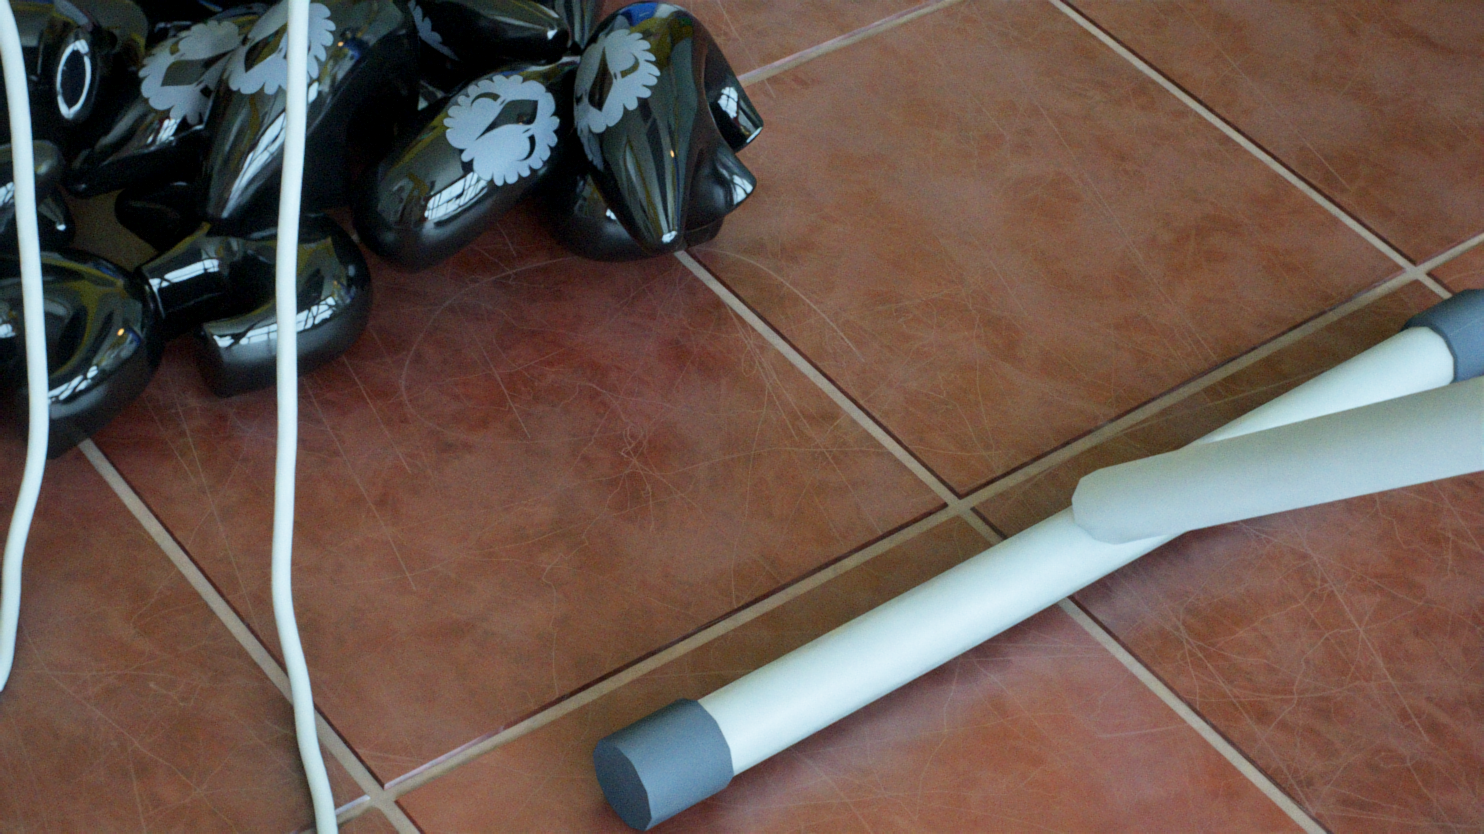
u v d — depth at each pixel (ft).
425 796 3.285
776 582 3.563
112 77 4.064
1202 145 4.261
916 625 3.400
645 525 3.618
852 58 4.354
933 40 4.402
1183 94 4.359
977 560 3.489
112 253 3.921
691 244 3.967
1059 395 3.844
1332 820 3.348
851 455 3.733
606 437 3.727
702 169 3.782
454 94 3.766
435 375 3.789
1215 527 3.685
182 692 3.369
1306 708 3.472
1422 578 3.645
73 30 3.737
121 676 3.380
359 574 3.524
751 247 4.020
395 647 3.443
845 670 3.348
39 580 3.480
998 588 3.458
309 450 3.673
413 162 3.710
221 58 3.825
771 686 3.312
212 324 3.639
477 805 3.281
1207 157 4.241
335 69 3.706
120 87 3.824
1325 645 3.550
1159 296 4.005
